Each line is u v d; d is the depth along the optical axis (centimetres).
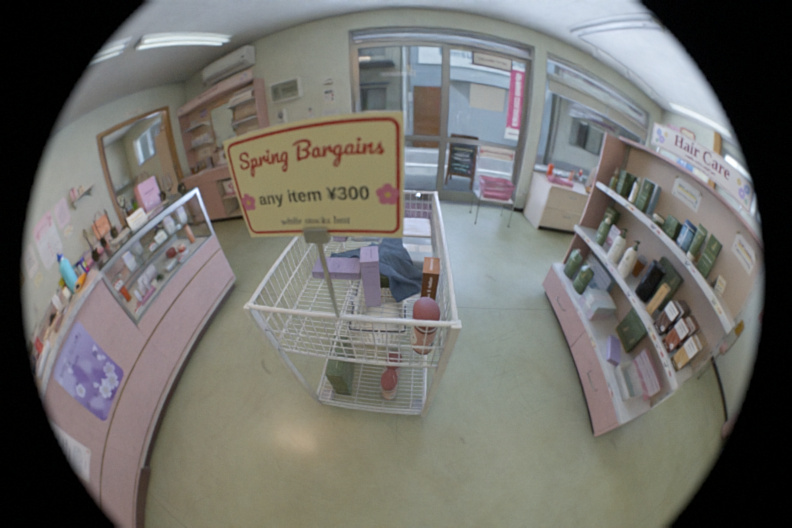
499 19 109.9
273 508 56.5
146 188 86.7
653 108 97.8
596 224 115.0
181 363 99.7
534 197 235.1
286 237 225.3
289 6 83.8
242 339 129.0
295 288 166.2
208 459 66.6
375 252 63.3
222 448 74.0
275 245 214.3
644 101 100.8
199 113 190.3
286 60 162.3
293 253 201.9
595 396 77.9
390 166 25.3
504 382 107.6
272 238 225.5
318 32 140.1
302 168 25.9
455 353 124.0
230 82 154.2
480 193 217.0
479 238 217.2
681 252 38.7
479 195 229.7
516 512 53.5
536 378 106.5
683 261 37.7
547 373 107.7
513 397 100.2
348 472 76.1
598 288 111.9
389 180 26.5
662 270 54.2
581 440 72.3
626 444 57.8
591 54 96.4
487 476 71.1
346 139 23.3
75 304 24.8
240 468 68.5
